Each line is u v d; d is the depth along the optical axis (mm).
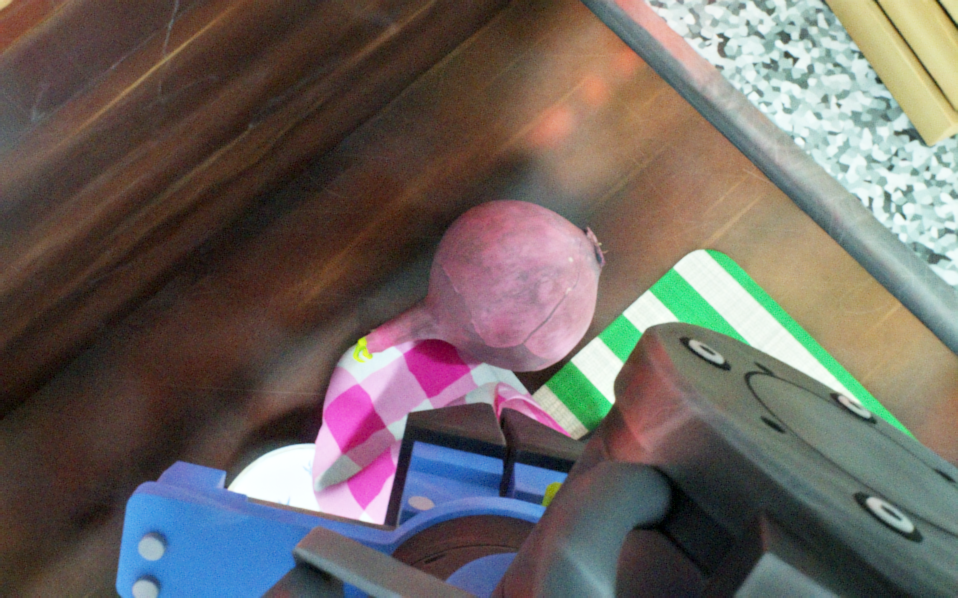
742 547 84
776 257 440
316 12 355
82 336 421
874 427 123
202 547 205
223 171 397
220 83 345
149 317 439
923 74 427
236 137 383
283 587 91
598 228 445
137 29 291
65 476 422
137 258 402
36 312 377
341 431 392
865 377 425
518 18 473
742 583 77
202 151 373
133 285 418
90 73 291
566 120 459
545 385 425
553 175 452
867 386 424
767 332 429
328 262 444
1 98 272
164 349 435
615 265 440
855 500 87
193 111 347
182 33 308
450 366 420
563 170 452
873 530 82
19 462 424
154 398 430
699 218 445
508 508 200
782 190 454
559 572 75
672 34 463
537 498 223
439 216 448
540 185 451
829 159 446
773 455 87
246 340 435
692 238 443
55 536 416
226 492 222
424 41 438
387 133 459
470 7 445
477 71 466
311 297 440
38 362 410
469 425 247
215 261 445
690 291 435
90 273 384
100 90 300
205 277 443
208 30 316
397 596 85
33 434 427
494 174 453
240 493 223
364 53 406
